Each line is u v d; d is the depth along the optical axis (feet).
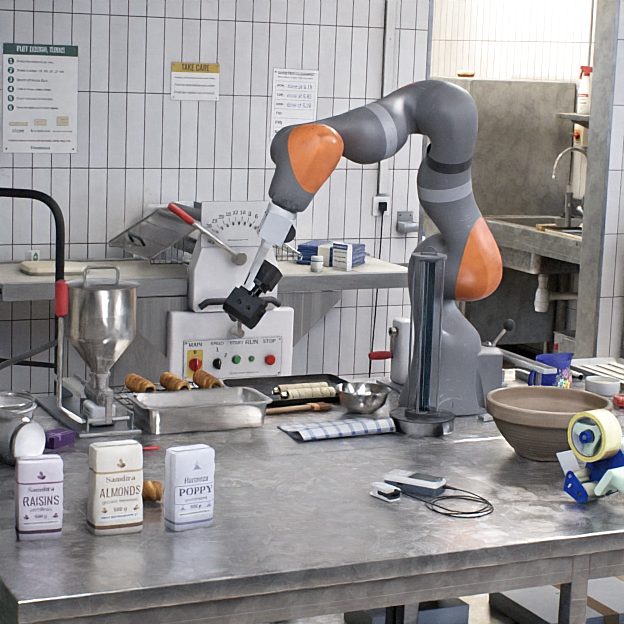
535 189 28.891
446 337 12.689
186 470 9.311
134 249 19.225
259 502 10.024
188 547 9.064
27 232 20.101
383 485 10.219
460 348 12.689
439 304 12.787
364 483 10.565
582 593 9.700
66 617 8.216
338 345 22.329
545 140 28.814
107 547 9.007
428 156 12.241
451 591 9.277
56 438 11.128
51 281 18.046
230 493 10.202
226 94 20.979
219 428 11.863
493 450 11.595
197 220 19.477
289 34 21.234
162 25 20.439
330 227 21.972
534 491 10.531
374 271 20.106
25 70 19.745
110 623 8.354
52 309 20.410
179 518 9.347
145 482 9.903
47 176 20.097
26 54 19.718
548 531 9.645
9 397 11.568
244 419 11.936
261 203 18.738
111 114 20.333
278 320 19.155
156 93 20.556
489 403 11.392
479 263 12.499
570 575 9.643
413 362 12.900
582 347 24.527
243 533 9.367
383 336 22.625
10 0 19.533
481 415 12.547
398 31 21.941
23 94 19.783
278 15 21.121
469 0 32.342
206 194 21.085
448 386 12.673
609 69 23.640
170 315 18.565
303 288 19.361
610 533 9.696
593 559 9.701
